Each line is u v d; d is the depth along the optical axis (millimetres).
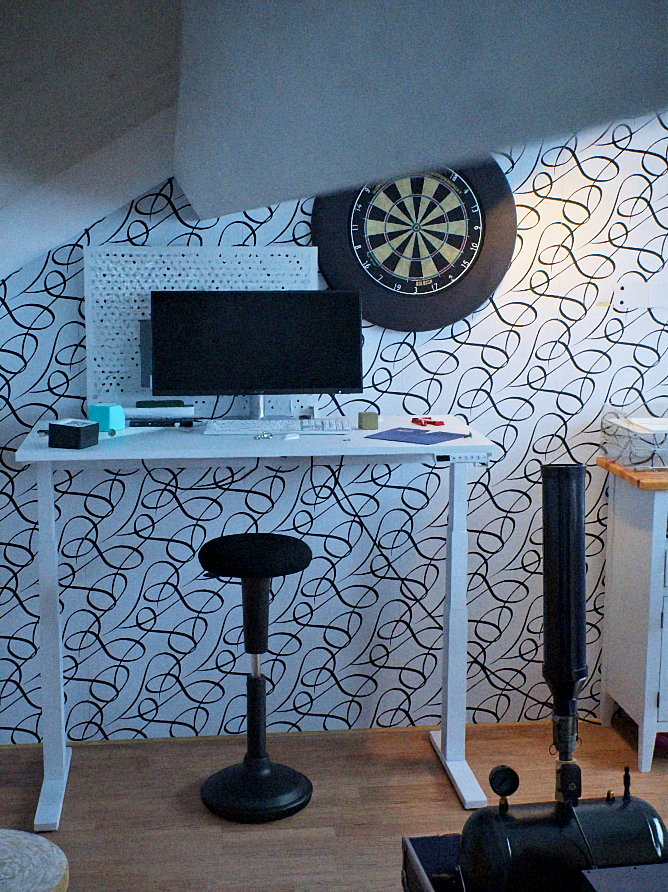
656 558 3993
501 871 2819
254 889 3374
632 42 250
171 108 1731
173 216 4078
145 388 4098
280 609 4339
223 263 4122
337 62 530
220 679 4354
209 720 4374
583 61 279
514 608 4442
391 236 4130
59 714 3920
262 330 4017
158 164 2916
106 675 4303
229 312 4006
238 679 4362
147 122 1723
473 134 397
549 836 2867
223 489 4246
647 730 4088
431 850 3180
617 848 2870
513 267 4241
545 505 2919
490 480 4354
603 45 264
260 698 3817
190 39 1053
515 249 4232
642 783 4028
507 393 4310
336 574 4342
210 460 4013
